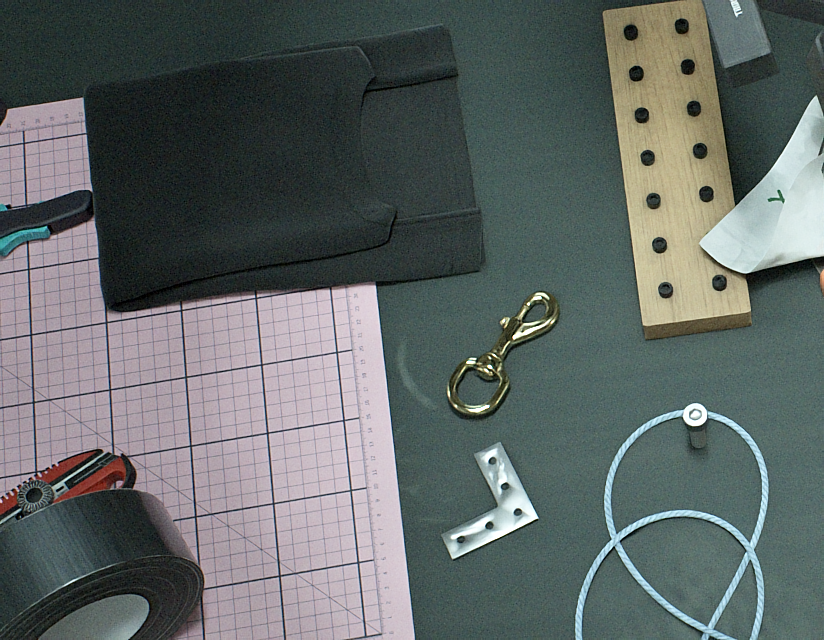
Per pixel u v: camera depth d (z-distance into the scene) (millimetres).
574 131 1673
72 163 1660
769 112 1680
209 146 1648
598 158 1663
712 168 1634
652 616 1513
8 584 1365
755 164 1661
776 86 1689
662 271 1599
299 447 1562
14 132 1671
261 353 1593
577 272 1623
